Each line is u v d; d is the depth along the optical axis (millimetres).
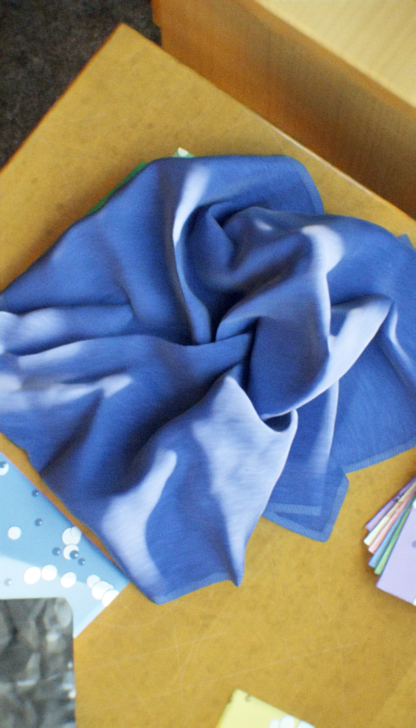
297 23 1020
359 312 960
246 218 981
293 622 956
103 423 967
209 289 994
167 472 946
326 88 1095
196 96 1030
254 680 949
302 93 1126
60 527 970
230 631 955
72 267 988
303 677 949
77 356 978
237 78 1175
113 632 956
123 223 986
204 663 951
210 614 958
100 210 984
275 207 1004
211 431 941
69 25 1873
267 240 961
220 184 989
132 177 994
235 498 946
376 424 979
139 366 979
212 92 1031
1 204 1016
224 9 1093
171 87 1032
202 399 954
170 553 961
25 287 989
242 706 945
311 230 959
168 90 1032
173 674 950
